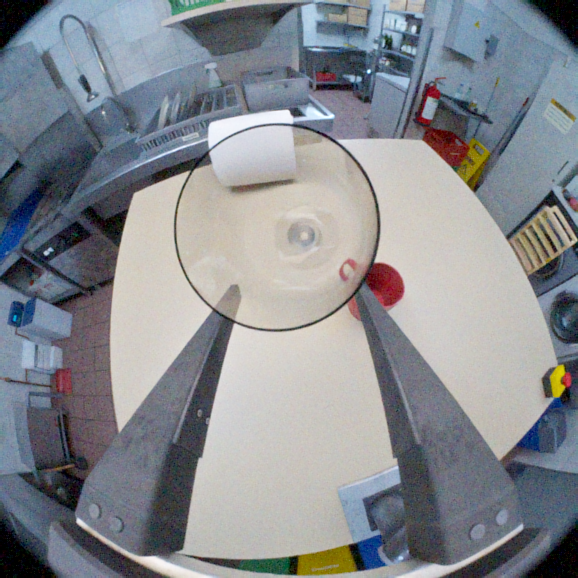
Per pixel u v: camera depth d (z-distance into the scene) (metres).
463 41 0.508
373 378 0.350
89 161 0.890
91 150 0.865
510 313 0.371
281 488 0.274
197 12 0.295
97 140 0.878
